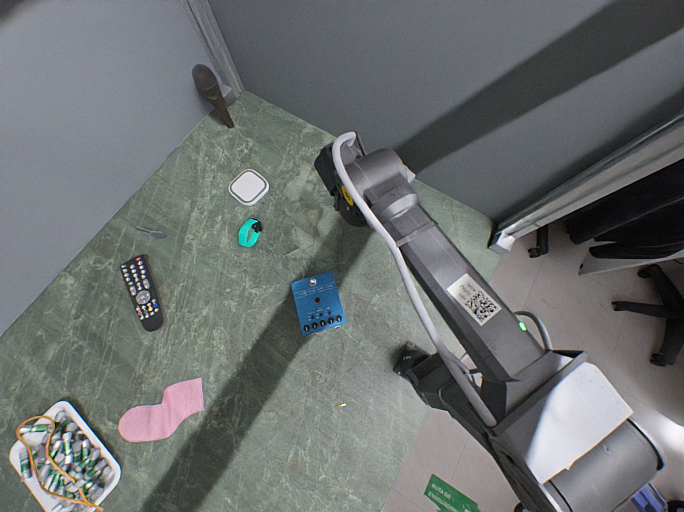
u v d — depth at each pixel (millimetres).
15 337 601
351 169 241
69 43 455
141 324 606
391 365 578
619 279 1520
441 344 183
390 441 538
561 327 1449
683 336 1313
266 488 517
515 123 432
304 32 508
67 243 623
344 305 615
